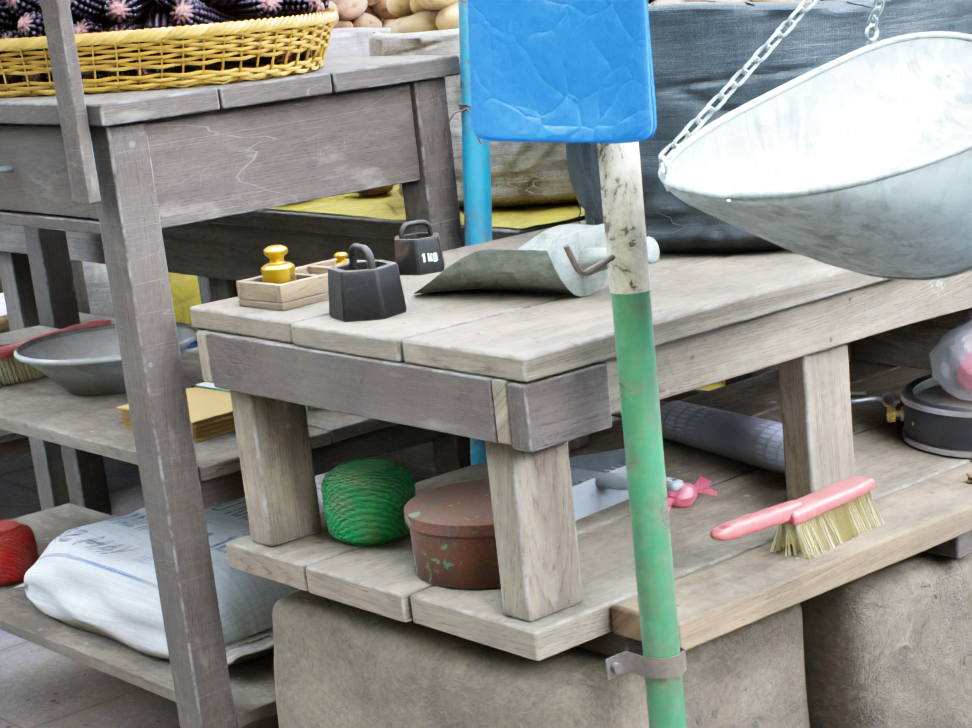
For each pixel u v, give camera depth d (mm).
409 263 2425
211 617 2532
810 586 2136
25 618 3042
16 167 2530
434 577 2180
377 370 2087
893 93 1927
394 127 2633
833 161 1867
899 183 1516
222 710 2564
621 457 2535
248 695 2649
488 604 2110
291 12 2532
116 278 2407
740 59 2263
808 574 2131
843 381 2333
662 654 1934
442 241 2703
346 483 2316
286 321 2204
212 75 2450
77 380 2919
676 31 2274
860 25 2259
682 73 2286
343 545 2361
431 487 2576
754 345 2180
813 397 2299
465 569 2153
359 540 2329
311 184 2555
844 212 1538
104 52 2447
